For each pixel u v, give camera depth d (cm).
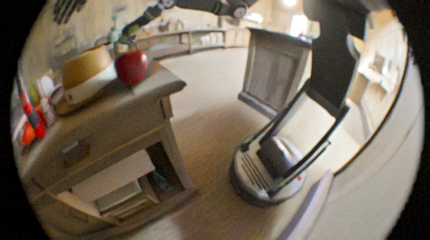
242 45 453.8
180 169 52.4
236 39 417.3
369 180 19.6
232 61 296.6
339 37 21.4
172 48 283.3
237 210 70.0
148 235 50.0
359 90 184.0
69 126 13.2
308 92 55.2
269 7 468.8
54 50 83.5
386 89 67.0
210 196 77.3
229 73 233.5
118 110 18.7
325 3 17.3
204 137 116.8
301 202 69.7
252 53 122.6
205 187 82.1
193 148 107.0
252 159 73.3
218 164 96.8
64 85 14.7
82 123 14.4
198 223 62.3
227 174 90.6
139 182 51.2
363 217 10.8
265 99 137.9
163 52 277.0
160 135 35.0
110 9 153.6
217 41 365.0
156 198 59.6
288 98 113.0
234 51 392.0
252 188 59.6
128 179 37.1
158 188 67.8
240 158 73.8
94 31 159.2
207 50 384.4
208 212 68.6
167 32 245.4
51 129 11.3
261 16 463.1
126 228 45.3
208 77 214.9
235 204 73.3
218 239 54.6
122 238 41.8
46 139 9.0
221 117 138.5
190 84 193.1
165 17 270.1
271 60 111.0
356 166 35.8
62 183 13.7
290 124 135.0
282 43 92.5
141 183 51.0
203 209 69.9
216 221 64.1
